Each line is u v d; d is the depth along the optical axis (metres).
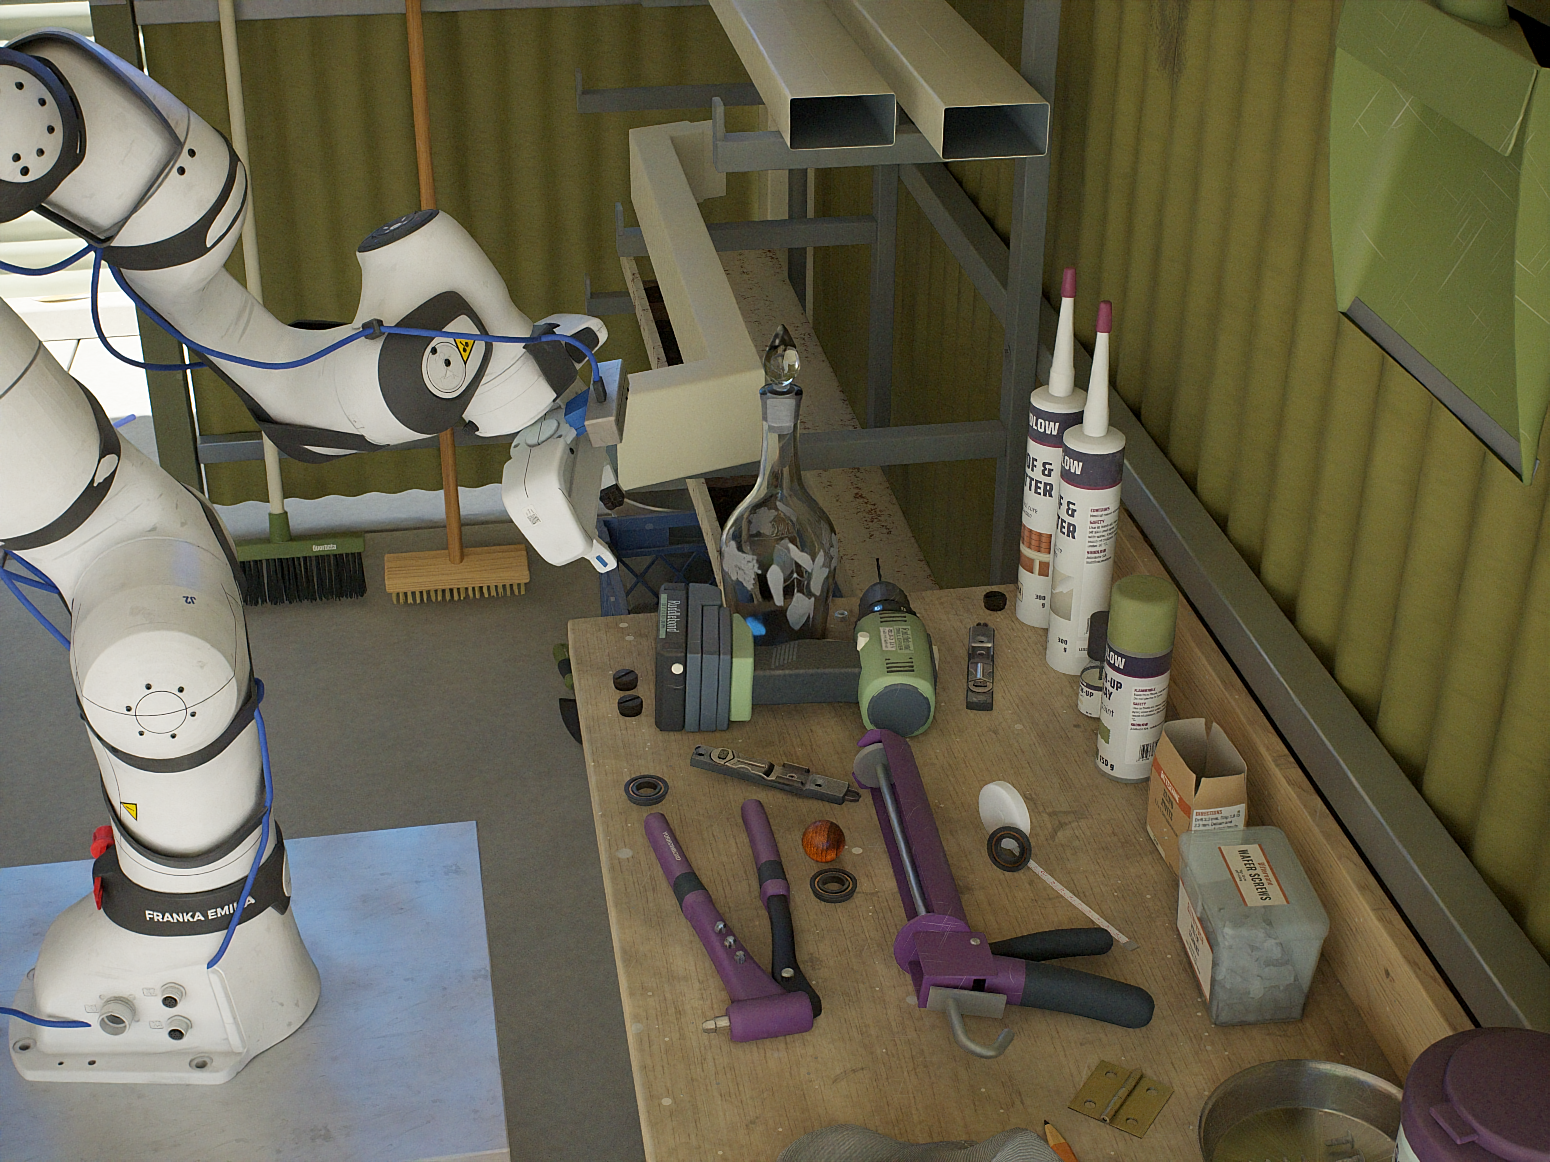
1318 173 1.478
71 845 2.977
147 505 1.335
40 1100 1.424
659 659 1.625
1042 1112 1.284
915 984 1.363
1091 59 1.968
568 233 3.678
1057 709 1.691
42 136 1.179
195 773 1.345
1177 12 1.768
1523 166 0.955
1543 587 1.211
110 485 1.282
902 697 1.623
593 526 1.625
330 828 3.019
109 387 4.408
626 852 1.518
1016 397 2.091
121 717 1.250
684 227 2.356
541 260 3.683
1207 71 1.673
